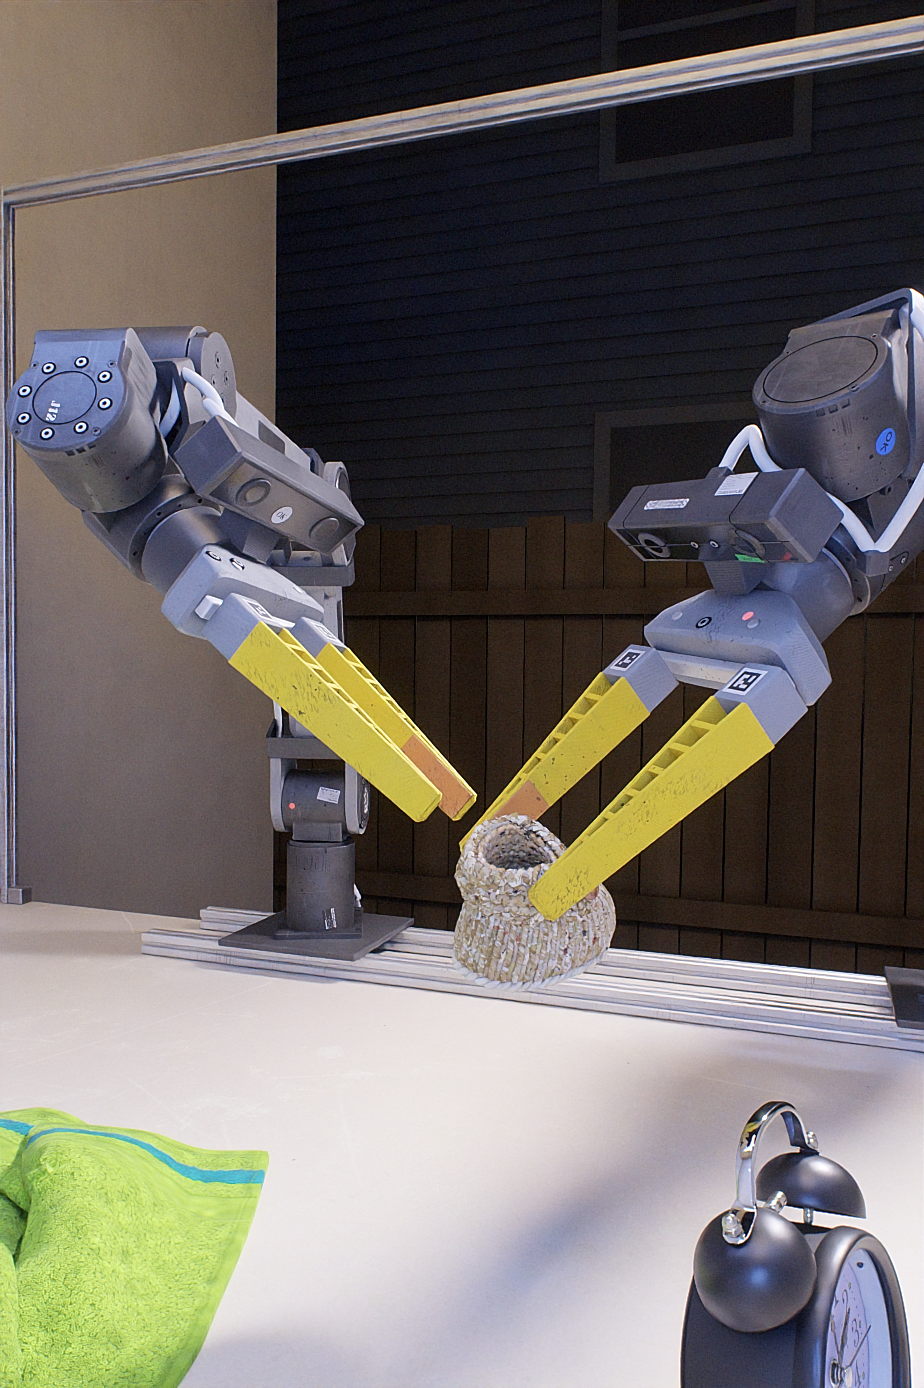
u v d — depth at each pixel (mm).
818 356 438
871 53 824
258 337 1991
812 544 395
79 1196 442
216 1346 404
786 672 415
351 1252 470
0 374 1113
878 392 413
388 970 863
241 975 885
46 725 1470
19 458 1408
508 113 915
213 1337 410
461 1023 773
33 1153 479
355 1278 450
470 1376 389
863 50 815
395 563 3863
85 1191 446
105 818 1597
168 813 1752
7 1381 360
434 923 3866
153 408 503
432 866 3861
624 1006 796
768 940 3446
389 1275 453
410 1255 468
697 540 444
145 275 1657
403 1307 430
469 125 939
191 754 1813
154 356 537
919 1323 424
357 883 3923
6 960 921
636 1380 388
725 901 3484
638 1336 414
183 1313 418
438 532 3808
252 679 457
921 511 460
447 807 482
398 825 3895
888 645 3287
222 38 1849
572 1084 663
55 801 1491
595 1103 634
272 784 916
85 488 478
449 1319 423
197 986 854
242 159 1005
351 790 909
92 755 1565
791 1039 749
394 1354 401
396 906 3909
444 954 949
